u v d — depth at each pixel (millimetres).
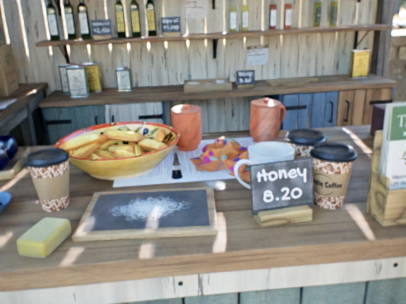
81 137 968
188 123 1084
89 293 694
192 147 1119
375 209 739
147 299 709
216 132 2911
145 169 951
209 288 712
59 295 690
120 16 2476
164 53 2705
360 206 792
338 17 2724
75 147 957
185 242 695
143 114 2457
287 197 743
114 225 735
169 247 683
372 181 741
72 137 1068
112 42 2422
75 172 1018
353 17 2732
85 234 712
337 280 729
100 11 2584
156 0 2590
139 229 719
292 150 819
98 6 2573
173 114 1094
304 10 2689
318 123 2575
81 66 2456
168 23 2470
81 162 900
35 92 2427
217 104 2855
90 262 654
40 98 2594
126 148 1020
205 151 1073
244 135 1247
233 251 666
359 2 2692
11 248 703
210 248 675
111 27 2444
